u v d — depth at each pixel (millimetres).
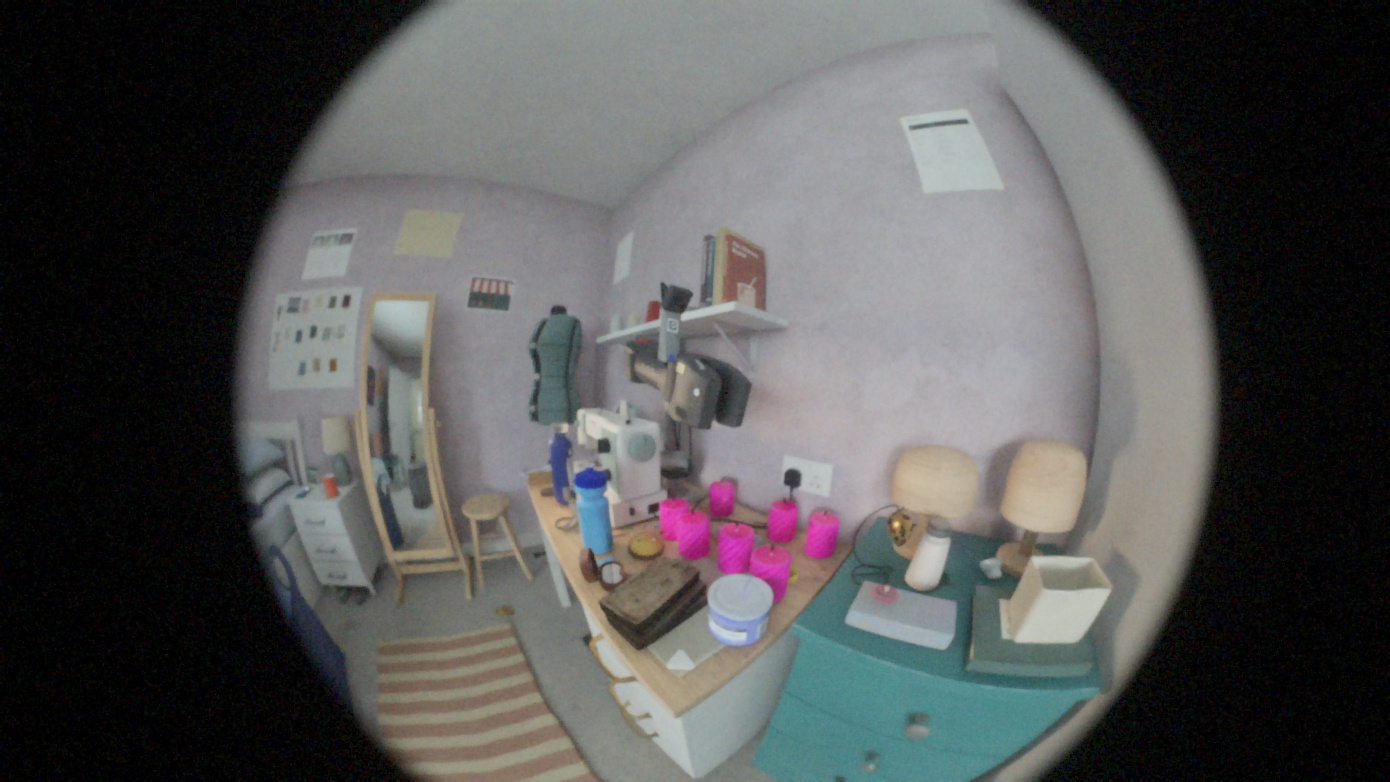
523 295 1345
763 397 798
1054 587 121
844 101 507
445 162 647
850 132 526
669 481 836
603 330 1646
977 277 390
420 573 719
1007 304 350
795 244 701
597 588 406
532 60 338
